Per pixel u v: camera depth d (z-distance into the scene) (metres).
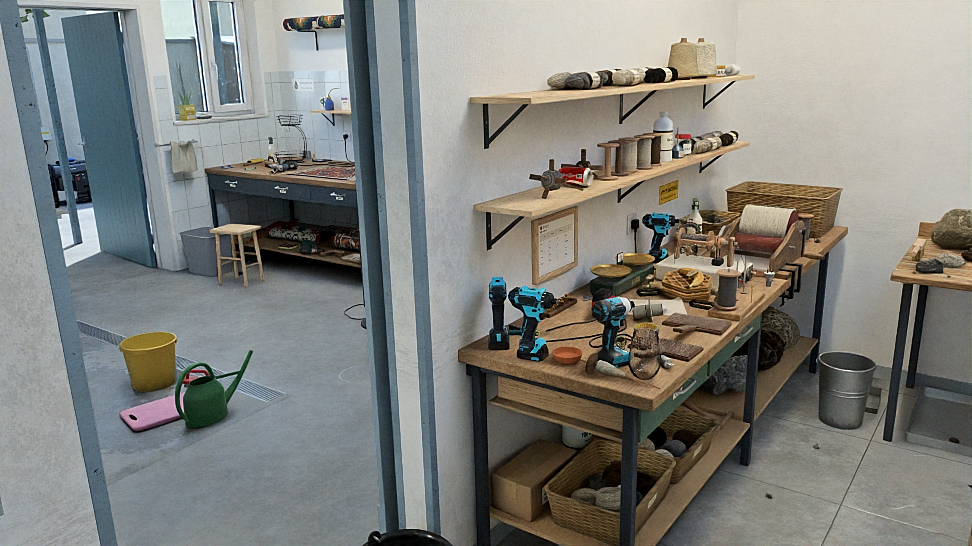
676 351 2.234
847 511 2.829
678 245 2.986
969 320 3.662
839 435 3.388
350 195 5.499
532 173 2.548
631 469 2.113
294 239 6.443
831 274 3.987
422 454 2.325
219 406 3.642
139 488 3.102
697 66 3.158
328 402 3.844
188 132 6.293
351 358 4.407
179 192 6.304
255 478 3.155
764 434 3.413
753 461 3.190
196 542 2.742
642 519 2.399
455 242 2.255
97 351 4.598
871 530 2.714
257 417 3.700
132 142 6.192
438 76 2.086
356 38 2.071
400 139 2.071
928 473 3.068
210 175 6.448
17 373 1.300
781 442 3.340
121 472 3.213
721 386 3.276
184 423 3.637
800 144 3.924
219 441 3.473
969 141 3.489
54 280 1.327
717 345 2.354
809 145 3.900
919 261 3.116
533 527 2.446
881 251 3.819
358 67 2.092
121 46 5.997
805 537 2.684
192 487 3.100
